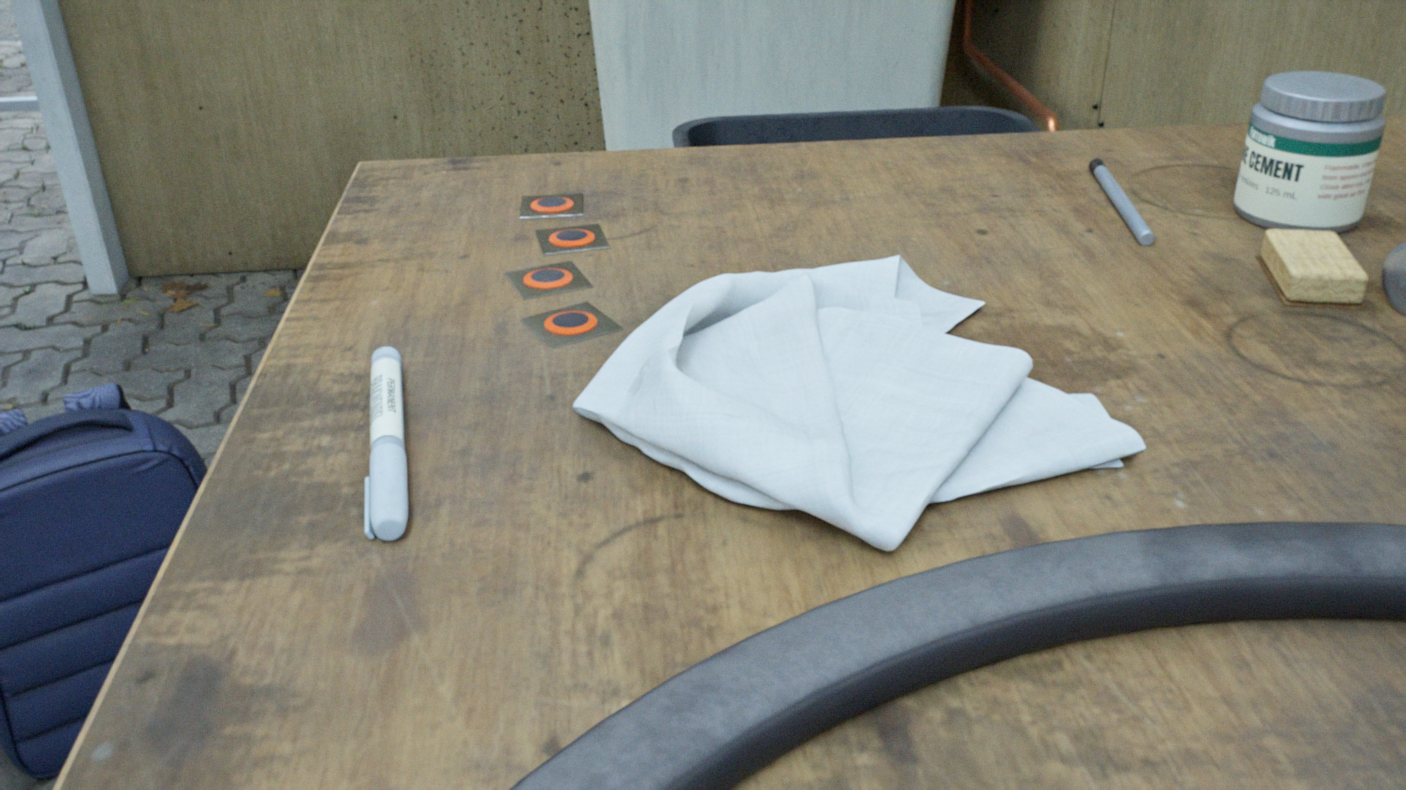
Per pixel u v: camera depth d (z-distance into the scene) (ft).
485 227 2.343
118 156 8.622
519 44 8.480
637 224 2.341
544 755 1.156
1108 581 1.258
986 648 1.214
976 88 6.433
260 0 8.207
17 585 4.477
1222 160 2.600
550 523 1.486
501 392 1.774
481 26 8.403
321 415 1.726
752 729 1.094
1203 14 3.987
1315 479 1.538
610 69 5.303
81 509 4.524
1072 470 1.538
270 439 1.669
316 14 8.278
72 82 8.248
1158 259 2.149
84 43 8.246
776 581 1.380
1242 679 1.228
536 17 8.404
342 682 1.249
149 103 8.467
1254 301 1.993
